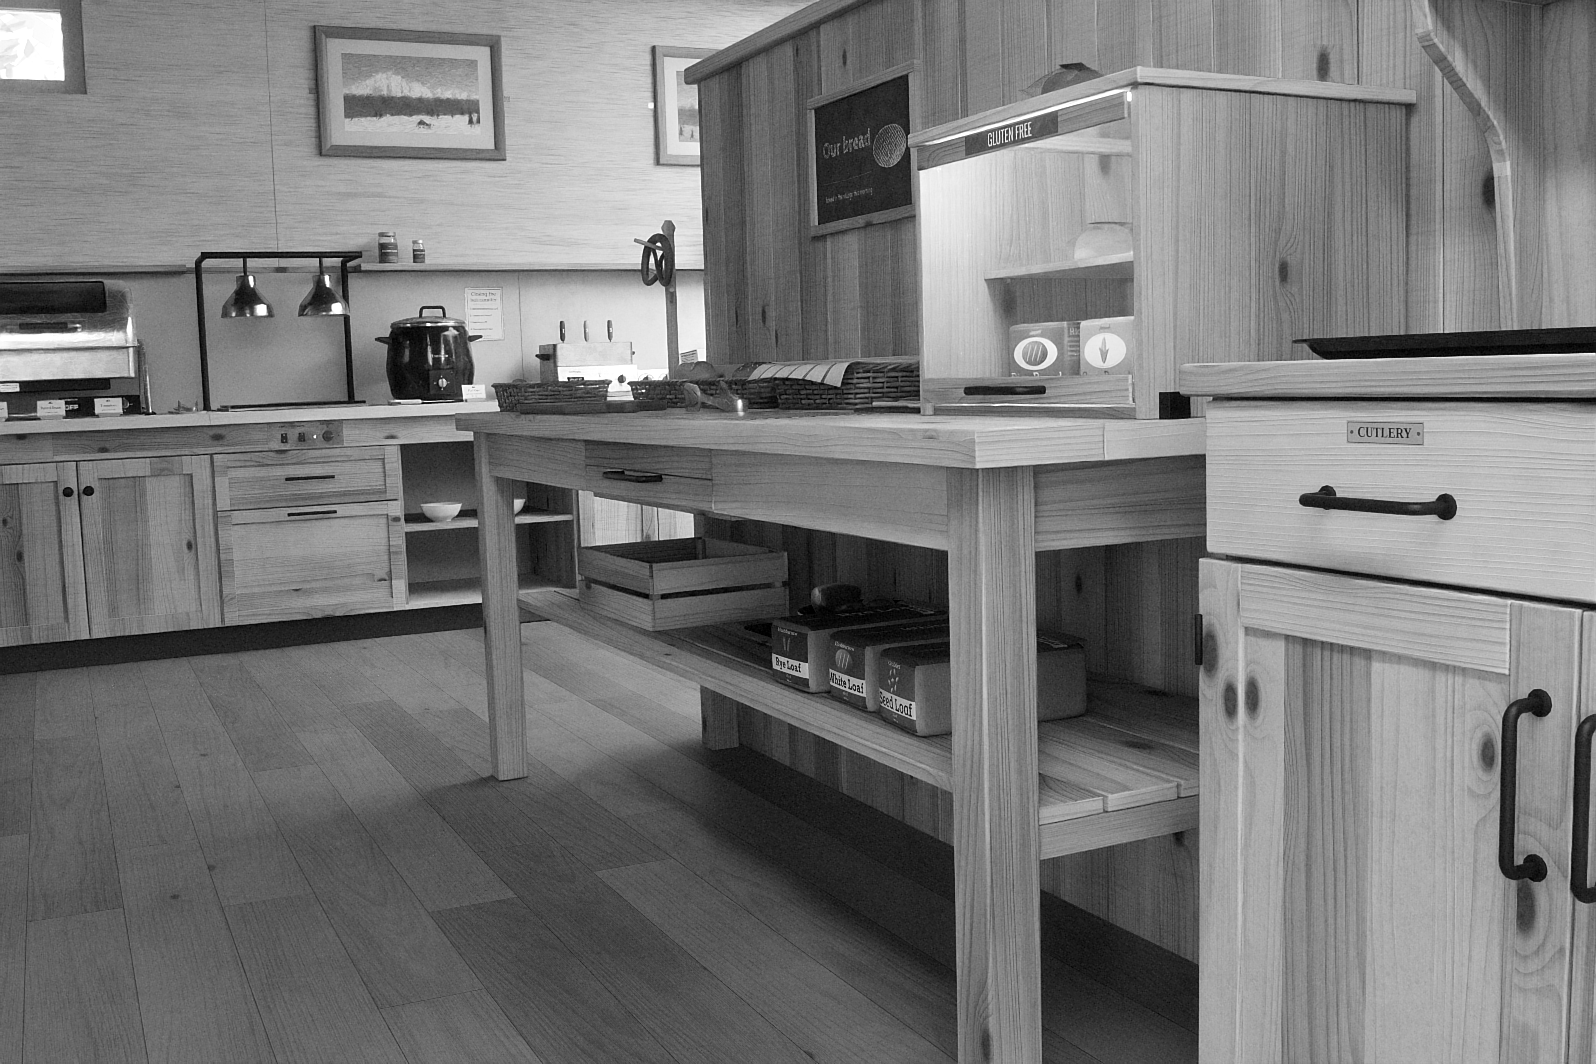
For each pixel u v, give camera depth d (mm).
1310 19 1974
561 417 2808
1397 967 1320
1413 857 1296
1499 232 1658
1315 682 1387
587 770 3612
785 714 2251
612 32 6454
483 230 6281
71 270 5492
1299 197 1759
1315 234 1774
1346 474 1328
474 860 2949
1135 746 1958
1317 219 1773
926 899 2653
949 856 2885
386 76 6053
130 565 5183
